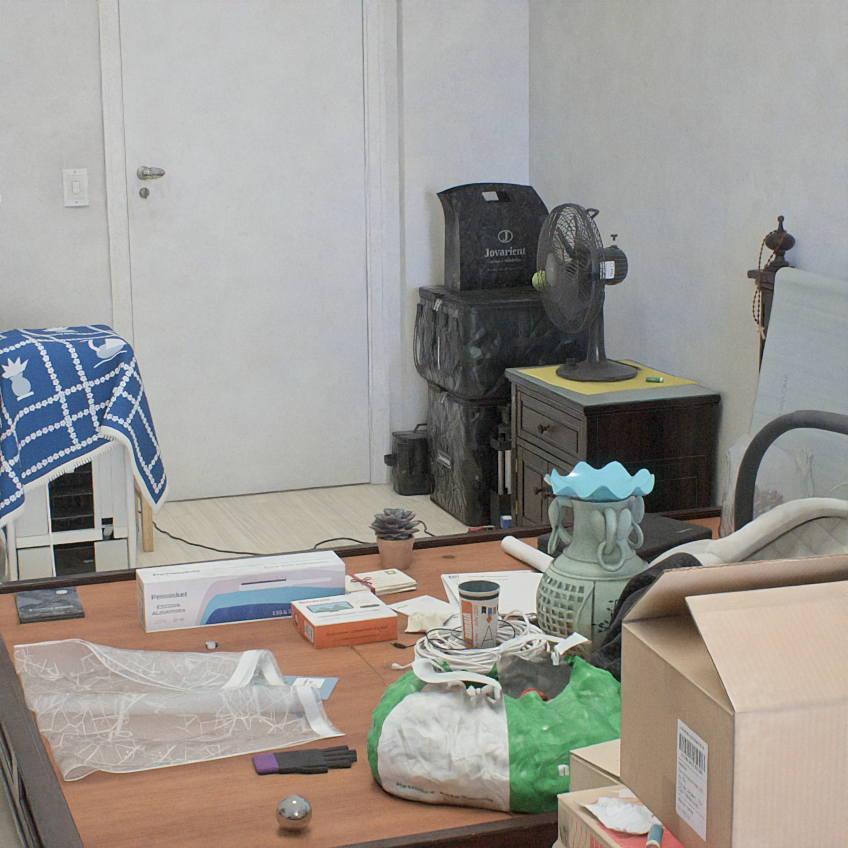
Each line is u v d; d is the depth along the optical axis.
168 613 3.868
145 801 3.021
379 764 3.025
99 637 3.834
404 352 6.265
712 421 5.151
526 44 6.169
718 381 5.099
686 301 5.242
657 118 5.322
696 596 1.894
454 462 5.851
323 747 3.240
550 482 3.497
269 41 5.940
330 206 6.118
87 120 5.796
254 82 5.951
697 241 5.150
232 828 2.917
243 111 5.958
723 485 5.120
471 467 5.771
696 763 1.885
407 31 6.023
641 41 5.379
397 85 6.110
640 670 2.023
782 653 1.852
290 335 6.161
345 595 3.926
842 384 4.208
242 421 6.165
